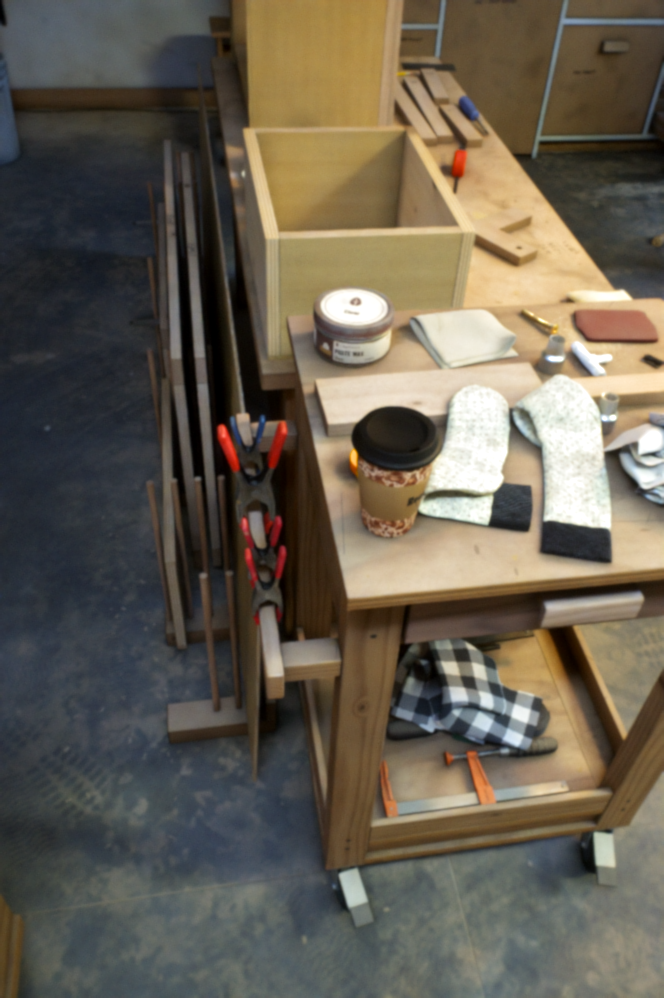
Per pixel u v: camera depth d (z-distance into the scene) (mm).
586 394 948
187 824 1492
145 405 2345
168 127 3804
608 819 1367
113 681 1697
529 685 1498
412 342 1086
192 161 2550
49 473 2128
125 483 2115
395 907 1406
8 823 1479
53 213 3150
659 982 1342
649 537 850
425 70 2251
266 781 1557
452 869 1456
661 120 3638
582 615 881
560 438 932
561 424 939
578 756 1402
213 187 1888
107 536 1982
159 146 3646
